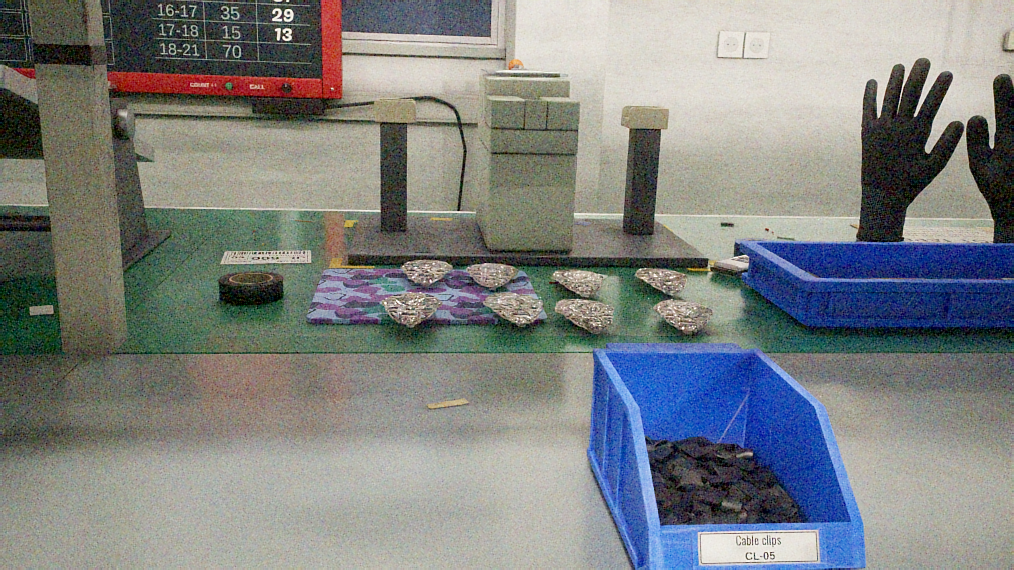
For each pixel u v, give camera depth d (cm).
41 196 298.3
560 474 55.5
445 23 301.9
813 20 309.6
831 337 84.3
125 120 100.6
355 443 58.8
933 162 121.0
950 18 314.3
